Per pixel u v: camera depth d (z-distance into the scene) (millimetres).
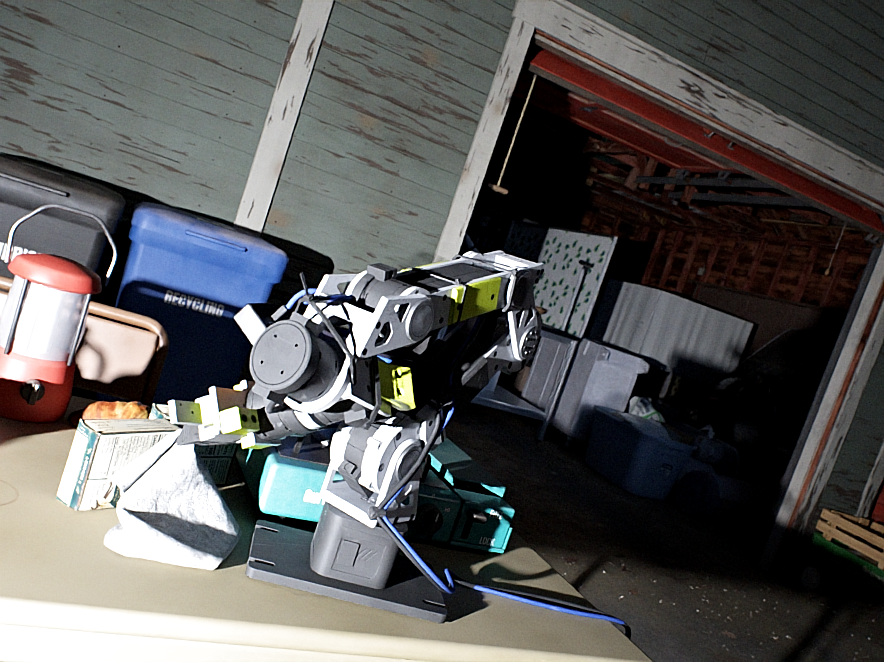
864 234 8237
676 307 7809
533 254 7082
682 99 3538
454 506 993
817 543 4323
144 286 2355
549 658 816
